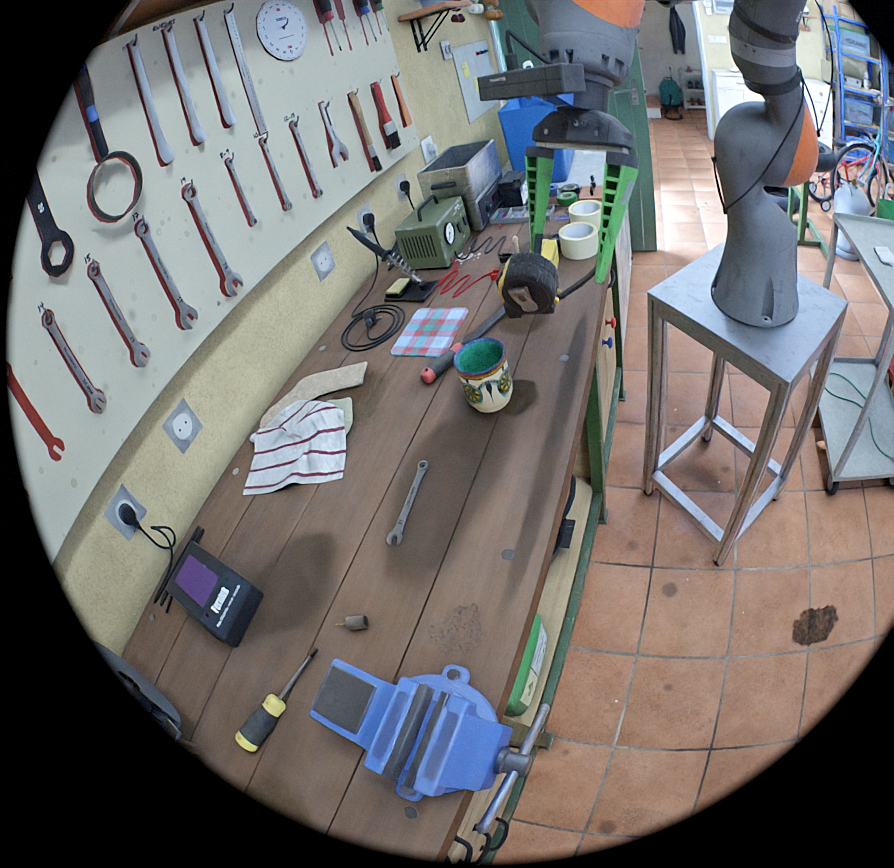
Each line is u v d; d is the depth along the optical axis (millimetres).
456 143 1782
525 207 1330
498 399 719
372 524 621
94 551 457
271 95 806
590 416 1160
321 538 615
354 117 1097
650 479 1422
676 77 5600
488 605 490
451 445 708
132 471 574
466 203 1241
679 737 809
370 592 532
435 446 714
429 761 241
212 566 524
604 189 403
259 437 800
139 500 581
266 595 543
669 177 3622
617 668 1053
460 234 1213
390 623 492
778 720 708
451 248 1166
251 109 761
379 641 473
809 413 1021
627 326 2234
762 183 709
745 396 1688
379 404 824
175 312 650
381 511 637
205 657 454
